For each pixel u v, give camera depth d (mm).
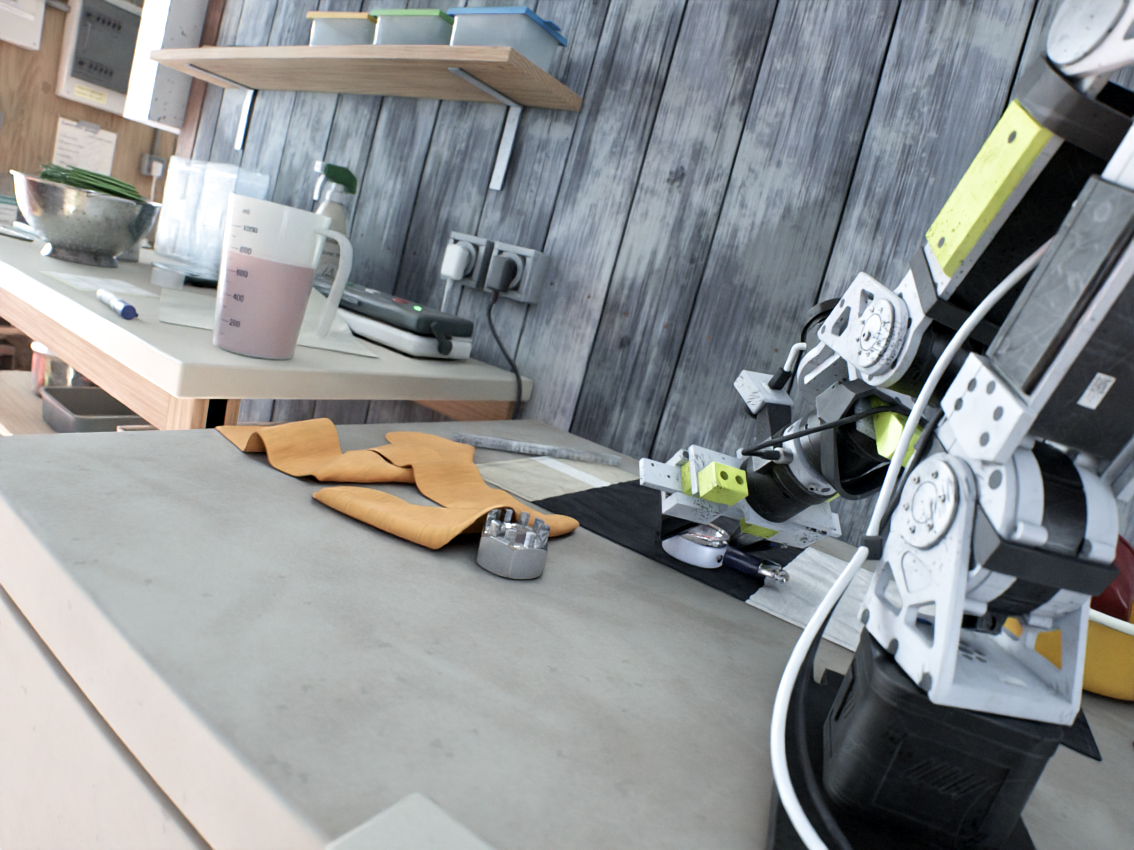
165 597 317
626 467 876
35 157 2234
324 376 760
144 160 2530
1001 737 256
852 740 286
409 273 1266
